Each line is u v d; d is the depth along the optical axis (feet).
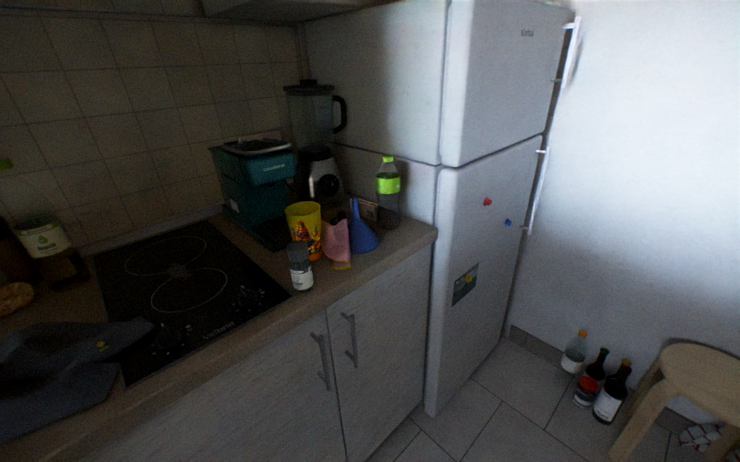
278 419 2.258
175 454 1.752
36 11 2.091
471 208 2.914
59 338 1.805
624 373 3.722
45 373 1.526
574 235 4.074
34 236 1.998
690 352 3.316
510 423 4.160
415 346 3.440
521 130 3.127
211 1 2.565
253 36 3.044
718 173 2.944
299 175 3.138
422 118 2.578
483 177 2.882
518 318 5.167
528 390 4.559
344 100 3.203
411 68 2.488
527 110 3.075
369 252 2.523
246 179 2.363
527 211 4.422
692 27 2.752
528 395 4.492
